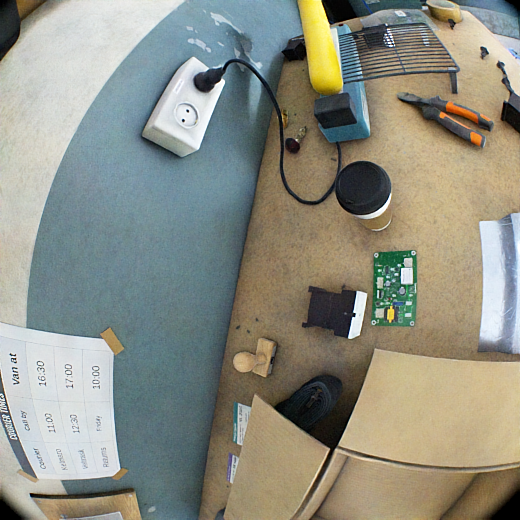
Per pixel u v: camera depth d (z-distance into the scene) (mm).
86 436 193
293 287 364
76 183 215
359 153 339
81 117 201
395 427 115
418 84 275
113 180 254
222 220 410
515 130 147
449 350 195
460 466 57
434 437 90
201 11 299
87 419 204
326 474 123
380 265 282
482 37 139
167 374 325
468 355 175
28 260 171
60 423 167
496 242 179
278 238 405
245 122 439
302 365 319
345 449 127
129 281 282
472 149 210
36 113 148
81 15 128
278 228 410
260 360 332
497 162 180
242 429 347
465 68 200
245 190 452
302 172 404
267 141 484
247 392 365
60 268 206
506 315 150
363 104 299
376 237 297
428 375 125
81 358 218
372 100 336
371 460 108
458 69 172
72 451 164
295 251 377
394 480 159
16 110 122
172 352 335
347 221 331
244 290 425
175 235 338
